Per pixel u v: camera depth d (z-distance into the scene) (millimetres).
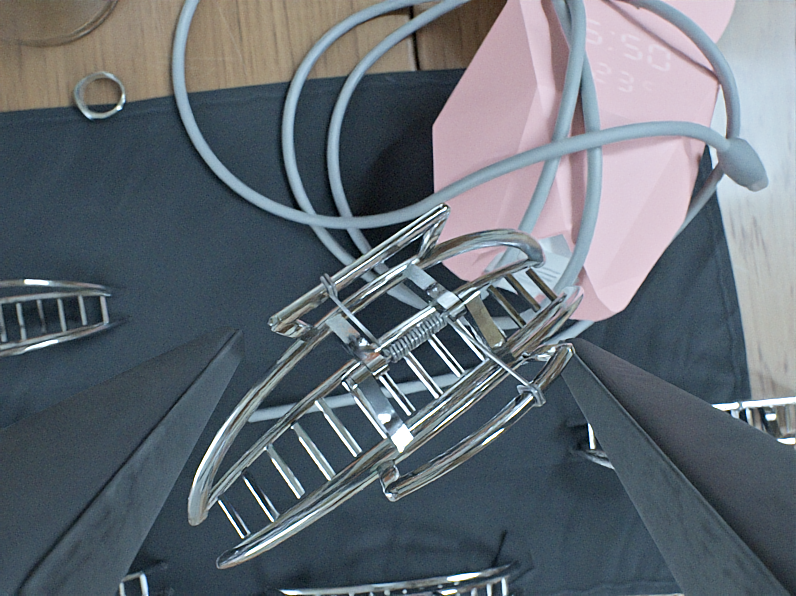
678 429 80
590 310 211
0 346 237
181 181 261
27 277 256
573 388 108
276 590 245
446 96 268
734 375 268
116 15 264
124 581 235
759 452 74
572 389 109
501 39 209
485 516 261
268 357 259
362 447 258
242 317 260
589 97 183
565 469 263
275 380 113
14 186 257
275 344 259
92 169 260
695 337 268
